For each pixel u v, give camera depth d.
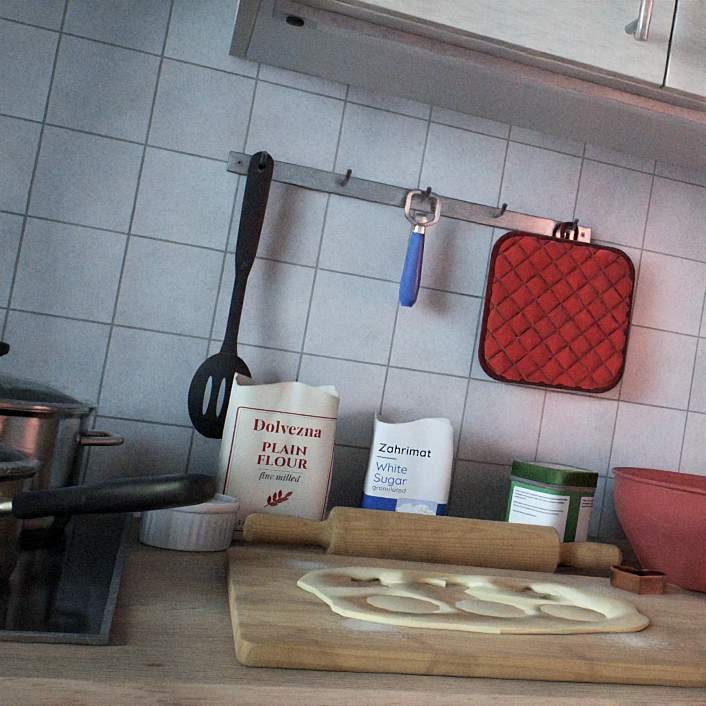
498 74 1.098
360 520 1.088
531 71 1.095
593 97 1.130
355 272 1.292
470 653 0.763
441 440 1.234
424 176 1.324
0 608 0.737
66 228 1.173
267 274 1.253
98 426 1.185
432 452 1.230
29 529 0.959
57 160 1.170
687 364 1.462
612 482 1.420
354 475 1.291
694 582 1.239
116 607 0.803
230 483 1.132
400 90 1.277
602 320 1.383
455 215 1.332
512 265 1.338
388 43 1.048
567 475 1.248
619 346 1.393
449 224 1.336
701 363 1.471
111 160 1.190
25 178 1.158
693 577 1.236
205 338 1.227
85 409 1.001
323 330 1.277
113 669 0.661
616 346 1.391
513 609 0.906
